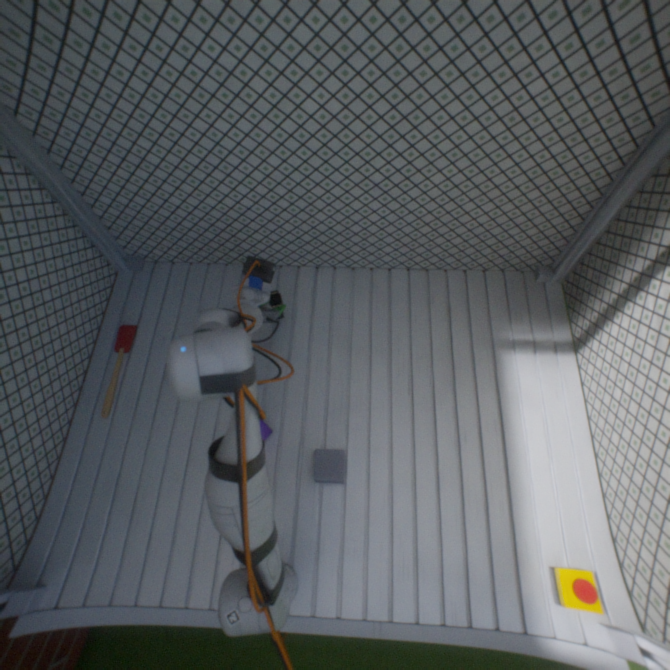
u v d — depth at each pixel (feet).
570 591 2.978
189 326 4.147
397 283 4.285
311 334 4.114
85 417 3.791
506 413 3.696
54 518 3.443
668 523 2.748
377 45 2.396
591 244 3.656
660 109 2.679
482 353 3.937
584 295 3.805
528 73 2.492
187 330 4.130
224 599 2.241
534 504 3.401
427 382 3.834
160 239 4.132
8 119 2.934
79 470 3.596
